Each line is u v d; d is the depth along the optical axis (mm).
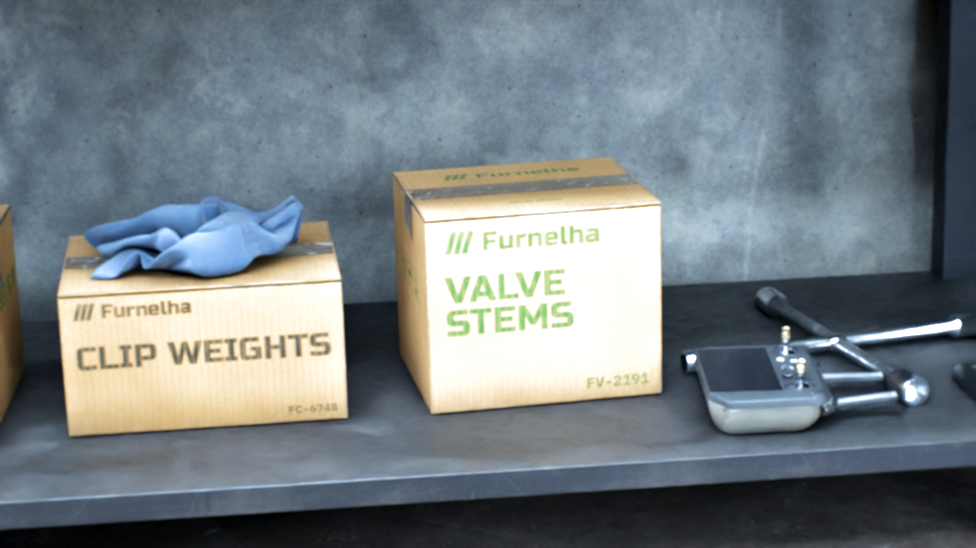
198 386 2382
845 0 2847
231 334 2371
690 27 2835
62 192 2805
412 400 2469
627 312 2431
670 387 2488
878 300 2781
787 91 2872
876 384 2480
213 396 2387
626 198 2422
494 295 2396
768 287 2743
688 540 2579
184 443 2357
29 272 2828
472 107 2832
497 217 2377
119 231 2416
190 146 2807
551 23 2814
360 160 2835
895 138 2905
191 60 2777
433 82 2818
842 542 2561
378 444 2339
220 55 2779
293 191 2837
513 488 2265
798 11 2844
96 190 2809
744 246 2924
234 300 2361
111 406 2376
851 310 2744
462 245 2374
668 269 2921
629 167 2877
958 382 2467
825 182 2912
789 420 2326
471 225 2370
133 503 2225
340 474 2259
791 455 2289
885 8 2856
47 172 2796
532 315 2410
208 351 2372
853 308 2752
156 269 2420
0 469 2296
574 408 2430
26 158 2788
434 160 2846
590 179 2507
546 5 2807
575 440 2336
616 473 2273
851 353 2526
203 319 2362
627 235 2407
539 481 2266
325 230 2555
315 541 2604
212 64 2781
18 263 2824
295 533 2629
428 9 2792
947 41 2780
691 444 2315
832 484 2732
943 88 2807
